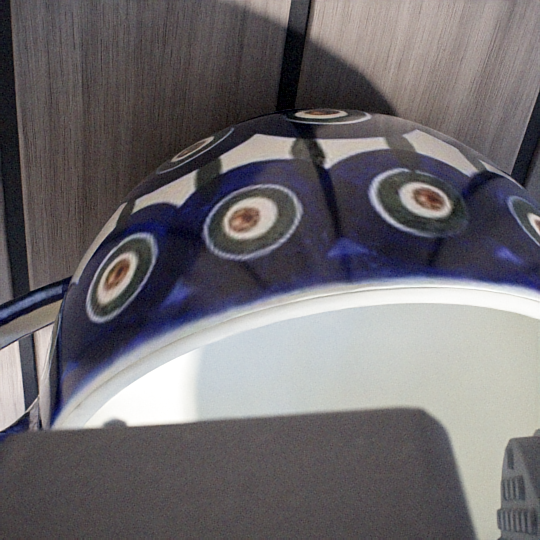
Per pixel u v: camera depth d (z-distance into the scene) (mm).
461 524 71
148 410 270
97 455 83
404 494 74
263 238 195
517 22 237
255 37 231
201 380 278
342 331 283
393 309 279
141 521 74
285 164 207
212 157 217
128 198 227
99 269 214
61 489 78
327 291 187
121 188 258
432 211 199
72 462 82
